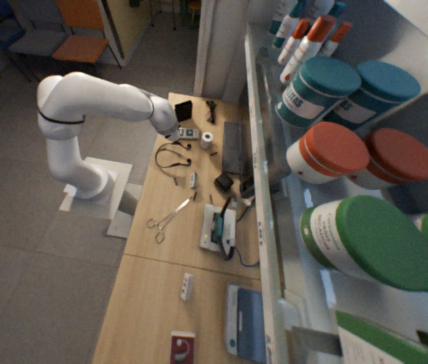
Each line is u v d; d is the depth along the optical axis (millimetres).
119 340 435
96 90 336
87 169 549
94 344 998
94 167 671
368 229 164
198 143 759
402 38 308
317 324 363
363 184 259
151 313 463
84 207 658
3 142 1696
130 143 1736
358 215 171
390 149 228
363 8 397
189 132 761
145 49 2651
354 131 318
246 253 544
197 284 499
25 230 1297
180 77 2317
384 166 223
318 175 243
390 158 221
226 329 426
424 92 267
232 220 559
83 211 650
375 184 247
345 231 164
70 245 1255
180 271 514
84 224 1331
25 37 1901
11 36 1903
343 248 168
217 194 641
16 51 1800
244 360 424
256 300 445
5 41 1846
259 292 455
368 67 270
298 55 339
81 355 974
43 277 1153
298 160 260
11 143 1693
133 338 438
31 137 1737
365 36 382
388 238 161
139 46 2690
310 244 210
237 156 715
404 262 151
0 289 1114
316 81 250
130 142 1742
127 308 467
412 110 279
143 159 1645
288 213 502
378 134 241
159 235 563
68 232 1299
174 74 2347
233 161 702
